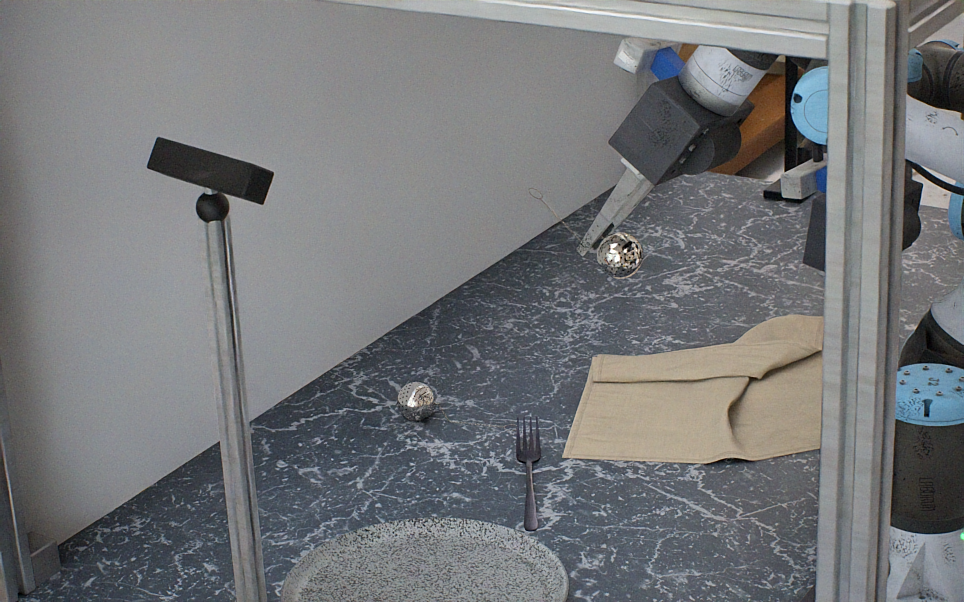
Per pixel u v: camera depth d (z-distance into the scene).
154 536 2.057
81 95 1.967
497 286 2.638
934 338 1.827
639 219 2.843
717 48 1.806
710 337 2.457
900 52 1.284
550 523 2.048
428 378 2.384
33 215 1.937
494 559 1.970
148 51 2.041
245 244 2.235
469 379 2.377
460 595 1.910
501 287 2.634
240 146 2.198
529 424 2.260
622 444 2.201
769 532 2.009
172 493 2.143
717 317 2.512
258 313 2.277
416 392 2.257
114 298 2.060
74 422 2.038
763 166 5.742
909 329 2.452
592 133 2.891
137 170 2.058
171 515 2.098
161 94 2.070
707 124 1.805
